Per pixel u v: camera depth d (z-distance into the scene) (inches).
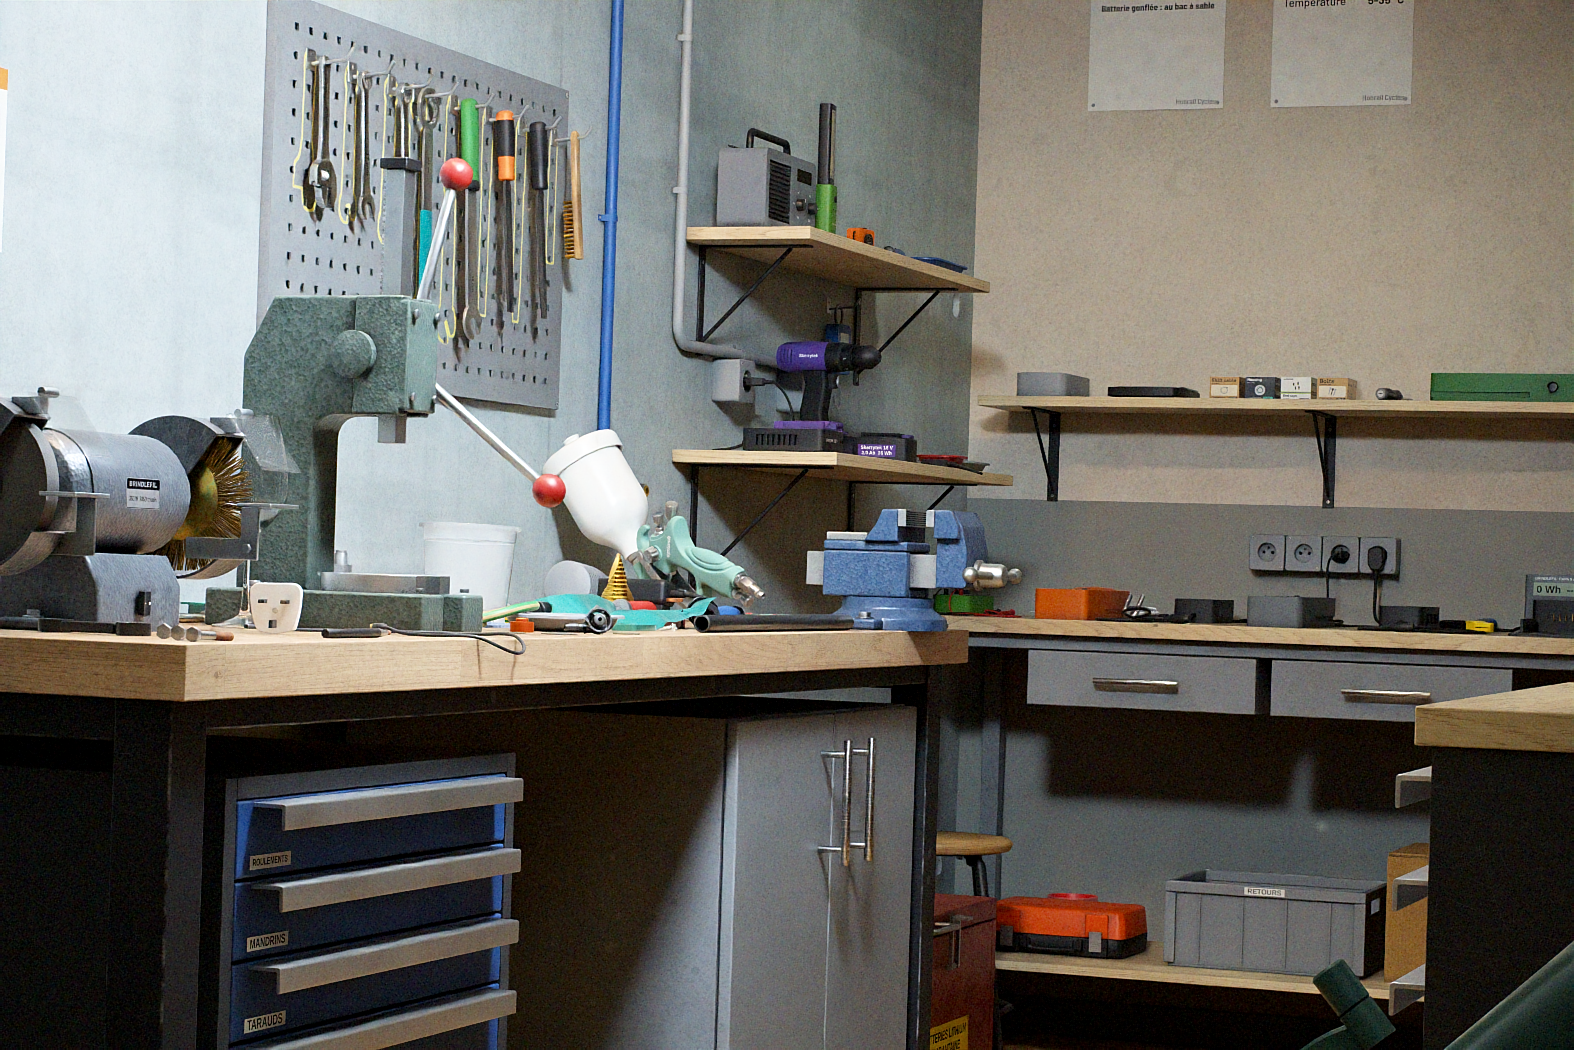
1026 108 277.18
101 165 153.48
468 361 188.31
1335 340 267.17
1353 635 242.66
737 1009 162.05
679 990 162.04
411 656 125.82
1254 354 269.59
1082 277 275.07
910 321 249.60
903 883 185.36
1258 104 269.92
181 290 160.38
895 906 184.17
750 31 229.40
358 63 175.14
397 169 139.35
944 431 272.18
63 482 120.72
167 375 159.39
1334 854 266.27
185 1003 113.25
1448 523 263.51
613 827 163.53
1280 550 266.37
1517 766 88.88
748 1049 163.58
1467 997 89.23
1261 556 267.53
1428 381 264.35
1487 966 89.05
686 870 162.05
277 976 116.97
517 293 194.10
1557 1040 30.77
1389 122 265.95
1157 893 271.56
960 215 274.66
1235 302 270.26
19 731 114.42
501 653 133.18
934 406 269.56
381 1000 126.99
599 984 163.62
